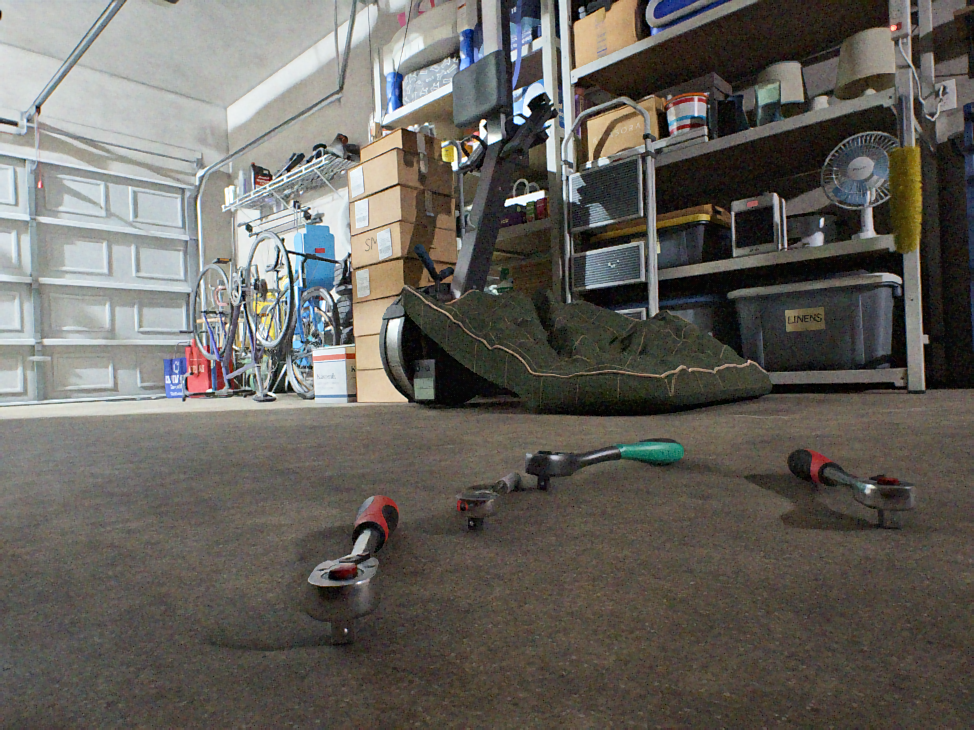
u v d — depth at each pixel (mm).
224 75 5873
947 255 2417
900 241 1885
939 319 2373
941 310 2368
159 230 6030
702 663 273
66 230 5454
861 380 2046
